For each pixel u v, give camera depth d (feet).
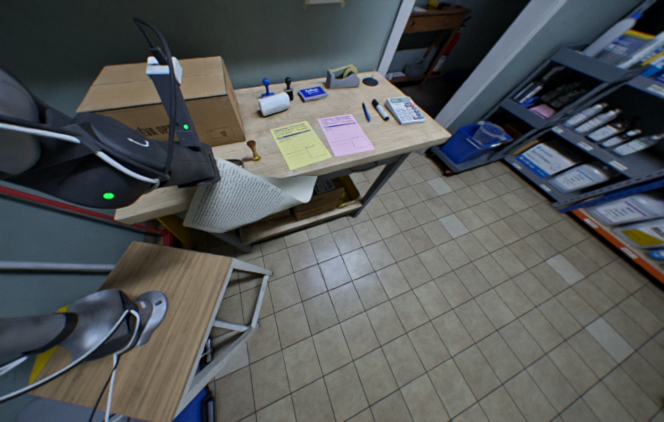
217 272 1.457
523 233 4.377
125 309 1.065
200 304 1.333
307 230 4.212
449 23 5.909
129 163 0.425
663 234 3.571
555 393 2.857
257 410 2.643
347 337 3.147
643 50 2.975
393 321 3.300
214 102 1.273
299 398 2.723
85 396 1.061
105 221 2.952
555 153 4.633
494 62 3.475
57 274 2.174
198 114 1.312
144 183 0.507
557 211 4.767
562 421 2.694
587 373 3.003
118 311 1.020
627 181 3.717
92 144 0.372
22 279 1.890
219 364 1.621
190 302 1.337
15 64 1.466
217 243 3.966
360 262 3.857
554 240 4.306
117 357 1.158
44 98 1.700
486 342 3.181
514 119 5.971
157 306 1.268
